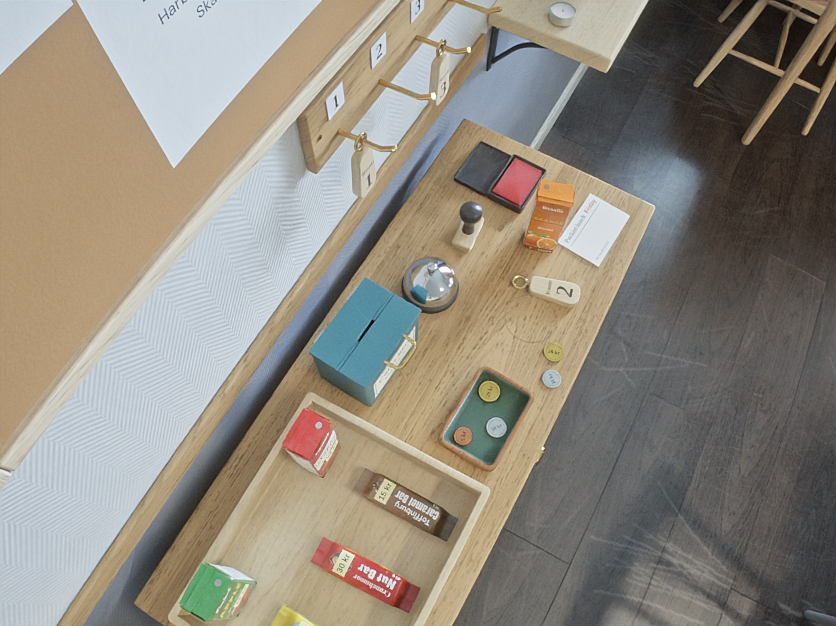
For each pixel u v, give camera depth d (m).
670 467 1.569
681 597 1.439
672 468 1.568
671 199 1.909
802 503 1.534
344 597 0.696
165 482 0.663
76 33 0.305
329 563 0.693
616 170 1.948
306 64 0.524
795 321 1.748
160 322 0.533
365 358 0.729
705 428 1.613
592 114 2.041
